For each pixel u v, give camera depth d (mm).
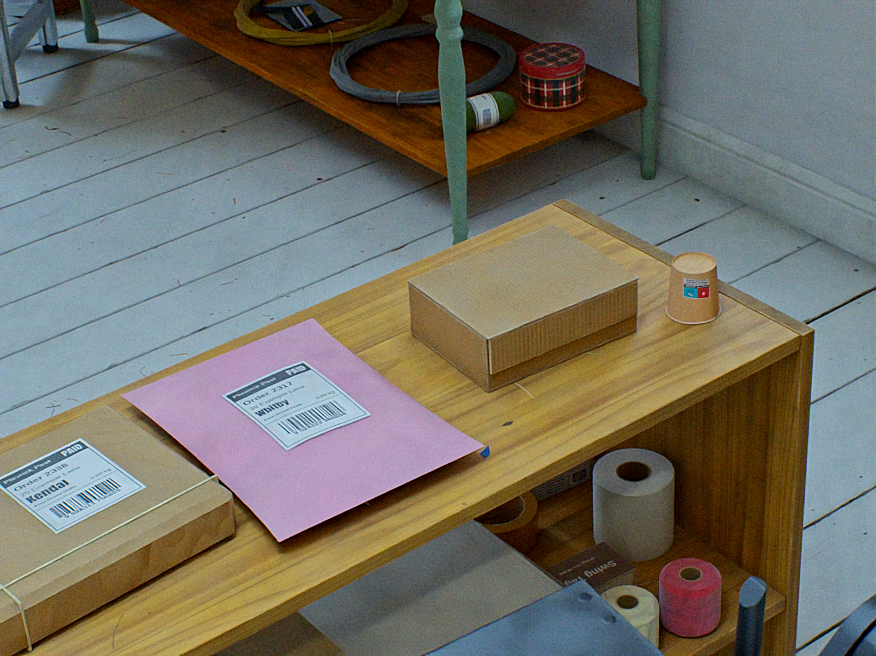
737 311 2107
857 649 973
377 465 1841
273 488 1816
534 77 3971
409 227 4020
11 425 3461
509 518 2408
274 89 4659
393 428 1886
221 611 1717
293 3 4583
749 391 2168
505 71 4144
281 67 4276
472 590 2101
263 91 4653
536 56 4008
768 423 2161
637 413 1948
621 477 2334
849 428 3310
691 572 2204
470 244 2270
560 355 2031
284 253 3953
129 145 4435
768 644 2319
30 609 1664
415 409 1924
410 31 4361
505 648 959
